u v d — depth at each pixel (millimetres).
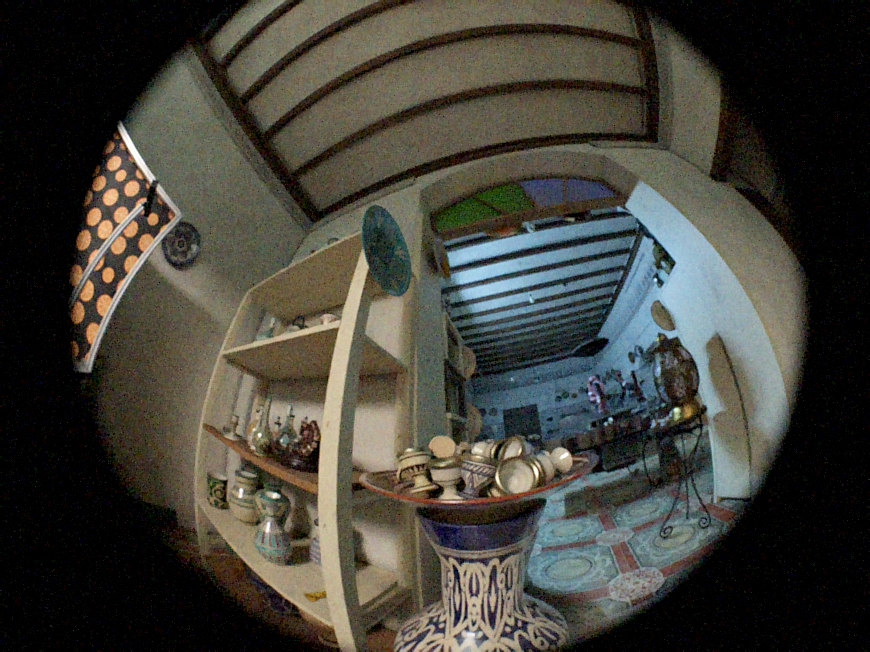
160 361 528
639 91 831
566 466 188
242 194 1249
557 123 1523
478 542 133
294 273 892
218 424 801
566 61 910
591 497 1413
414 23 730
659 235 925
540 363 8936
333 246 792
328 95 1243
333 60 937
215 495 333
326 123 1490
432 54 1028
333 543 201
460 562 128
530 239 3919
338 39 752
